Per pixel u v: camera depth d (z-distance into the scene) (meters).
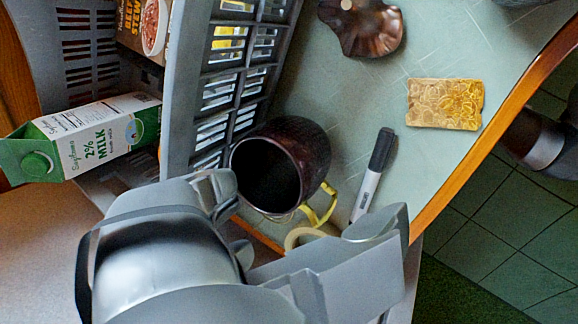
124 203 0.079
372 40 0.243
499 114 0.224
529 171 0.931
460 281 1.270
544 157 0.359
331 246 0.088
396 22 0.227
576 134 0.327
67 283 0.311
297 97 0.319
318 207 0.370
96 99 0.391
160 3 0.287
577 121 0.302
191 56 0.170
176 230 0.066
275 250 0.449
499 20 0.194
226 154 0.293
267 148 0.333
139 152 0.446
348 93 0.289
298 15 0.264
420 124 0.261
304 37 0.284
